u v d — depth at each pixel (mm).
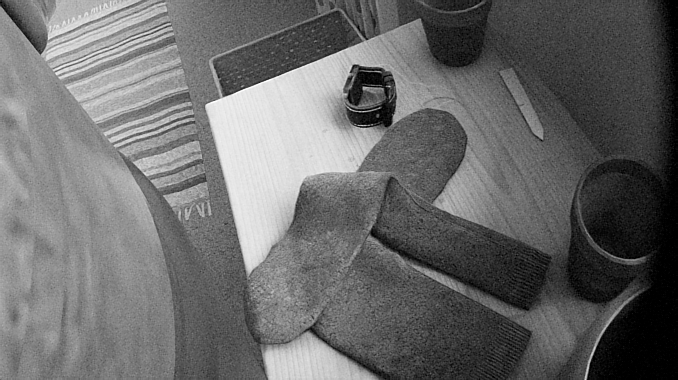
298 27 1117
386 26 833
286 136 506
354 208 367
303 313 356
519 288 264
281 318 363
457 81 429
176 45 2029
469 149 377
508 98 381
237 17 1967
